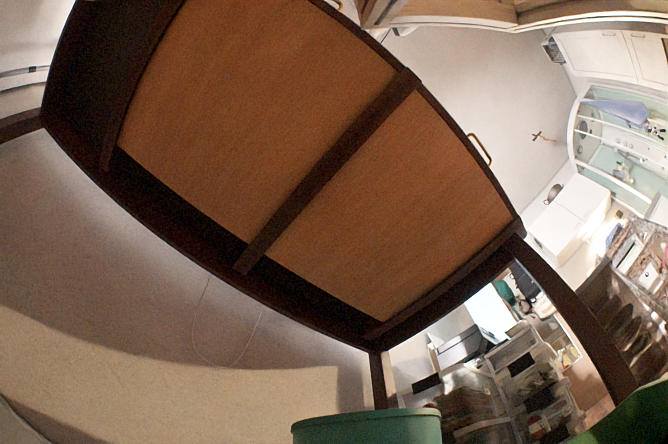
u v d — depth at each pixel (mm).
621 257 821
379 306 648
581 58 956
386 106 392
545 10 150
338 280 599
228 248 650
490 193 476
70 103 421
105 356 281
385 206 498
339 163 445
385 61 363
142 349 355
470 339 915
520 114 1962
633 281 437
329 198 492
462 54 1748
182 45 340
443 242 540
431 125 414
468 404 500
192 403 342
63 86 378
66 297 284
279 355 593
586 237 1472
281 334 657
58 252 319
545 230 1872
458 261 569
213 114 411
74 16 240
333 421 213
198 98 394
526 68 1701
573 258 1592
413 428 195
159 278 510
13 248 211
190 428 294
